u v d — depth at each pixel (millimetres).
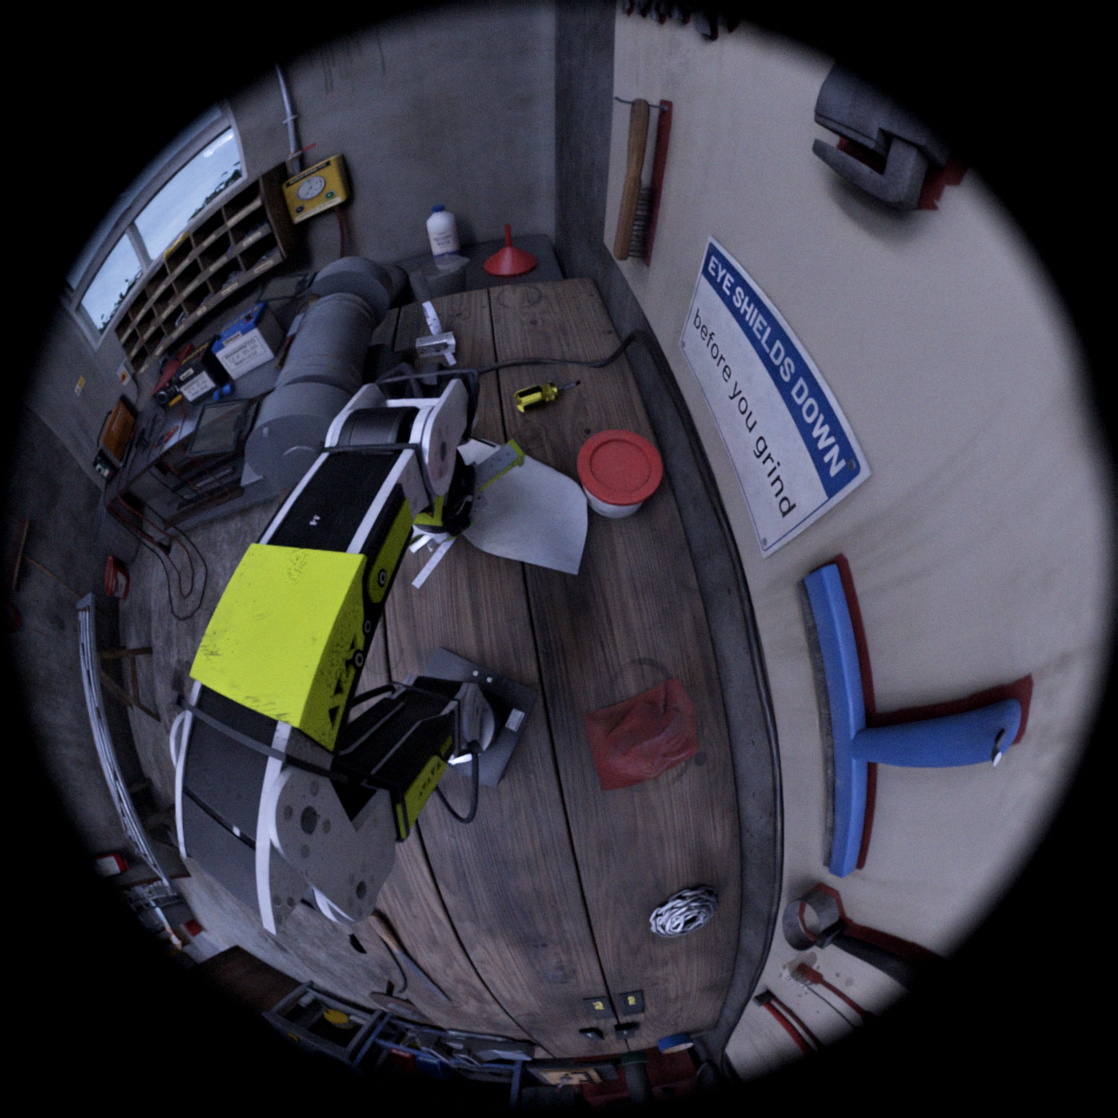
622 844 435
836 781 196
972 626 104
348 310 478
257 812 77
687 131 182
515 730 476
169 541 1532
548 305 740
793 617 297
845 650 206
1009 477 67
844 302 156
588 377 670
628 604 544
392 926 361
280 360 890
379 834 155
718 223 246
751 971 239
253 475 445
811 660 272
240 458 1477
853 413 187
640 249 416
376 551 163
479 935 371
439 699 338
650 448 536
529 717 496
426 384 280
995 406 65
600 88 252
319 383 397
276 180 395
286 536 160
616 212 465
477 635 530
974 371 73
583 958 354
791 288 201
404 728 266
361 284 515
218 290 664
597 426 635
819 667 239
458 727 332
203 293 675
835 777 198
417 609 540
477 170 771
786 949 176
